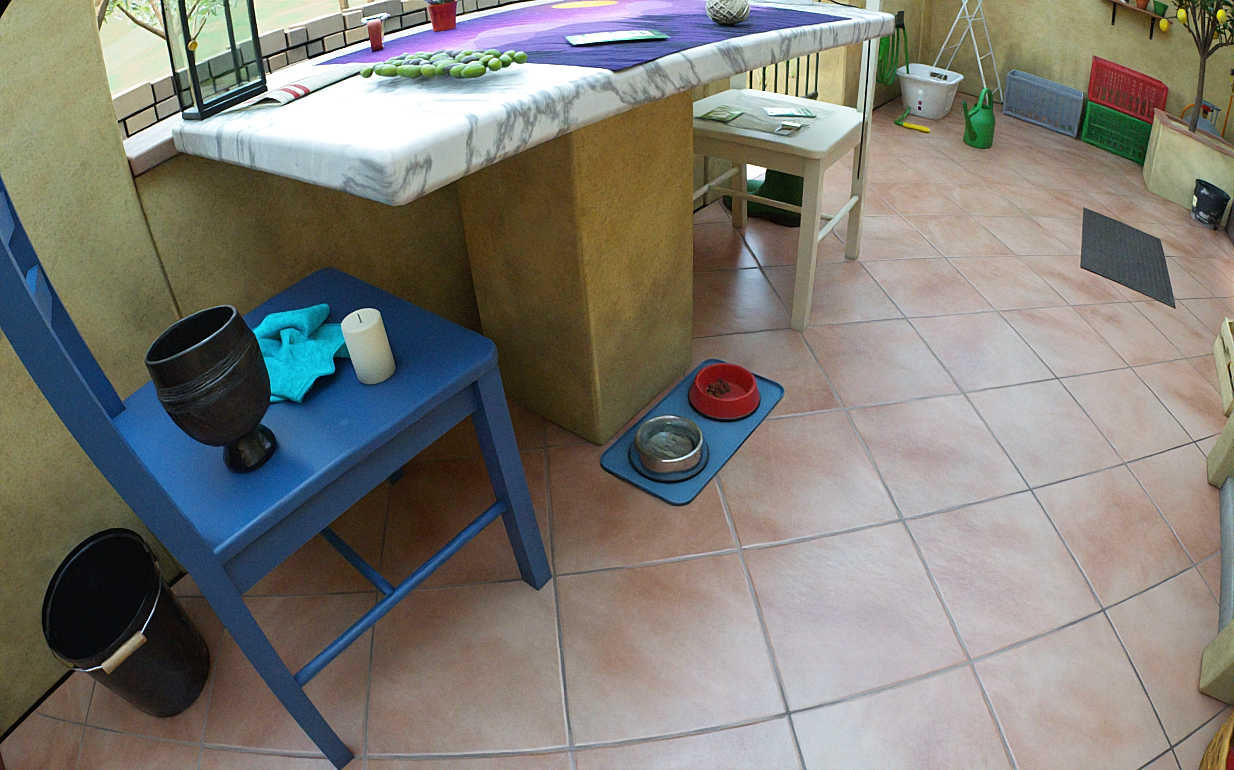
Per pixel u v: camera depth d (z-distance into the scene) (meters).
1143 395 1.333
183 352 0.487
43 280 0.524
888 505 1.135
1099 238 2.030
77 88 0.573
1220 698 0.694
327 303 0.860
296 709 0.669
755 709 0.857
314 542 1.103
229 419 0.540
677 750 0.814
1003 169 2.557
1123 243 2.007
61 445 0.749
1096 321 1.592
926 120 3.109
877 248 1.897
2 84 0.459
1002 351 1.484
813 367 1.451
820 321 1.592
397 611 0.995
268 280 1.018
